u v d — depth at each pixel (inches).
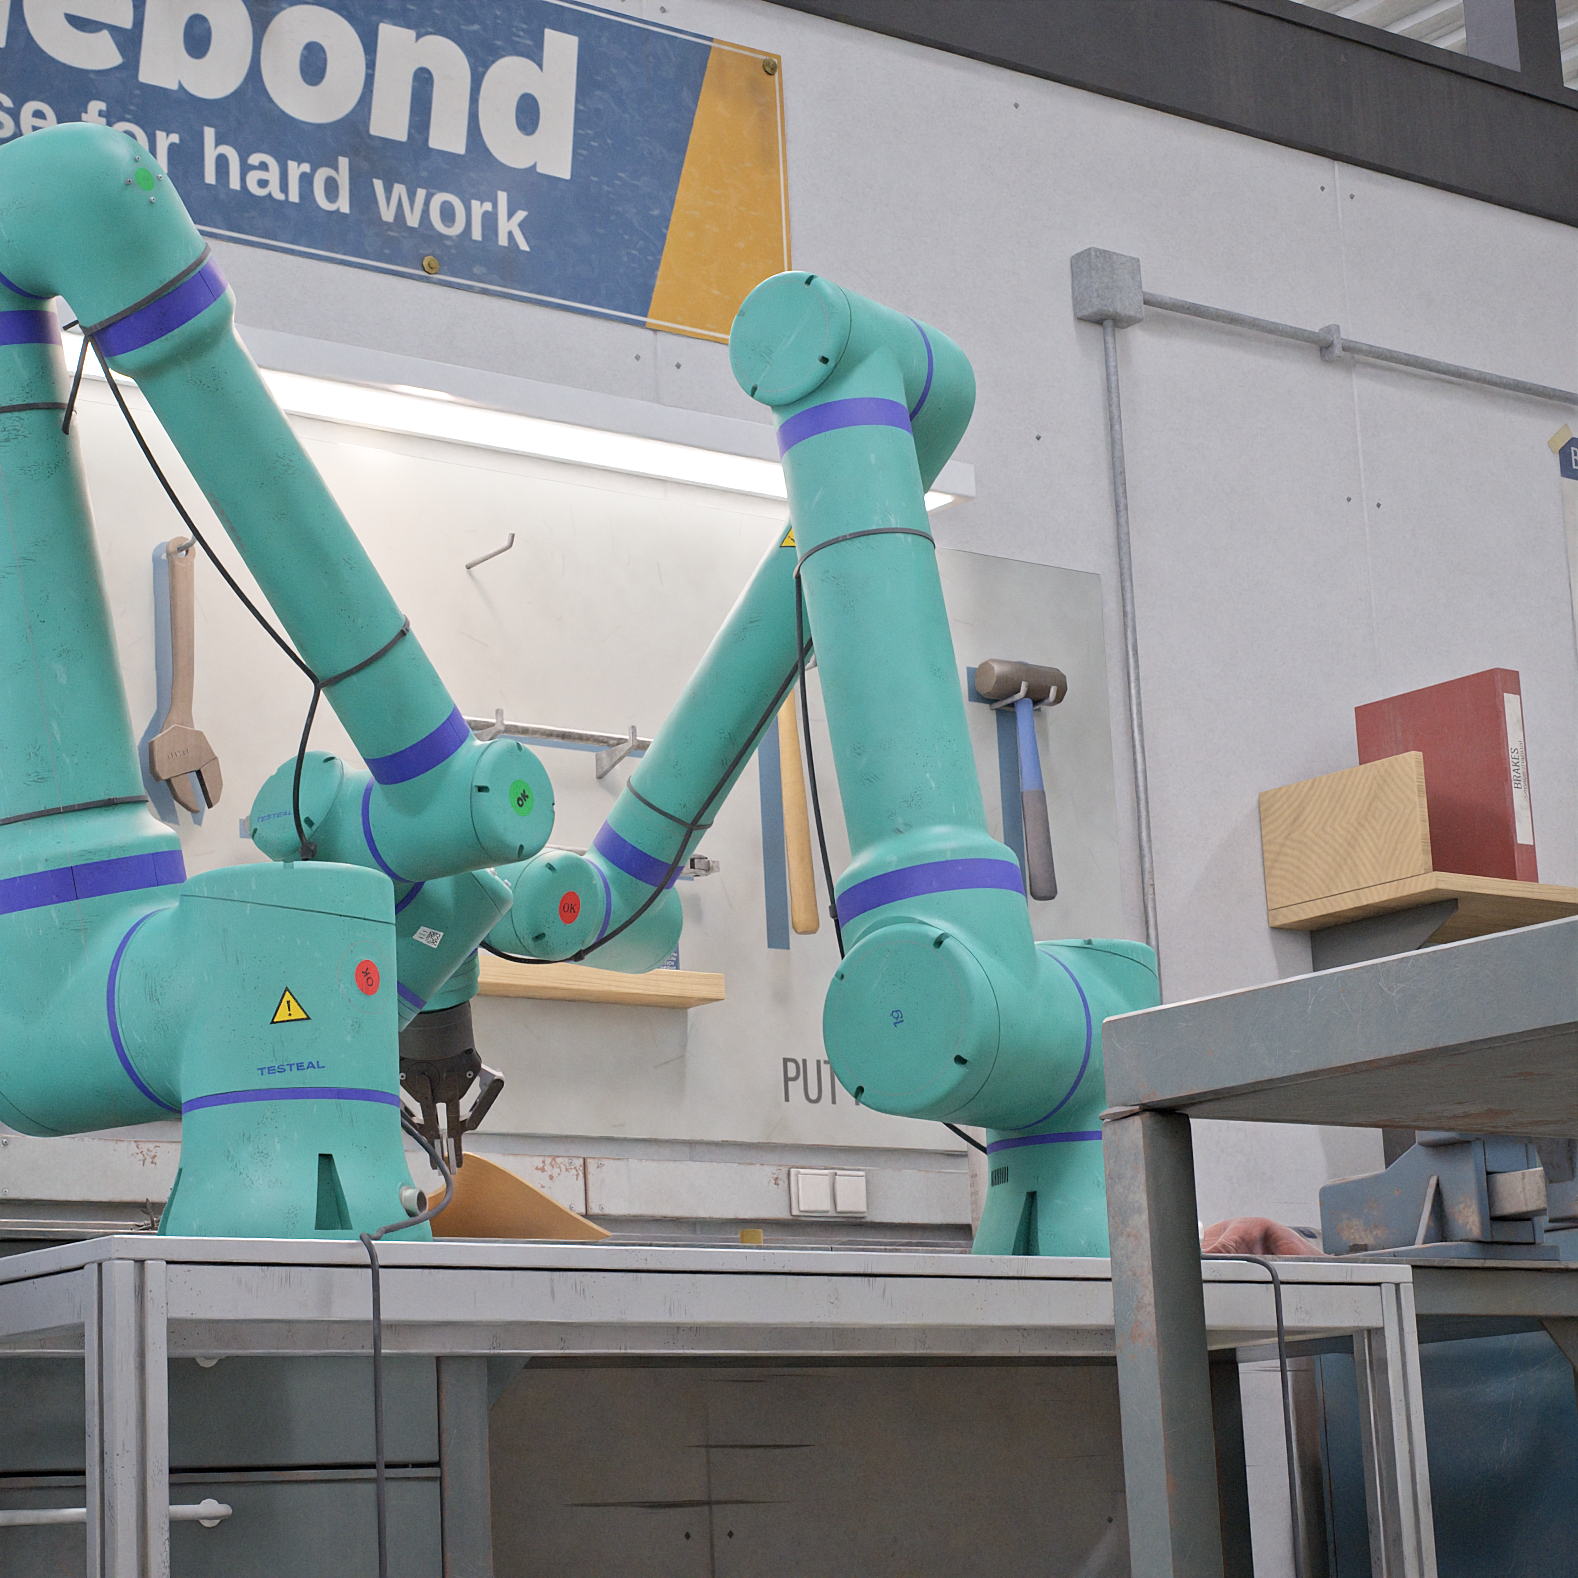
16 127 156.56
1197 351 199.54
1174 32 202.22
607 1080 164.74
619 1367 160.38
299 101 166.06
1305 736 198.74
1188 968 189.84
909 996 119.13
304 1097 104.68
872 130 187.85
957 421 132.00
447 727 116.64
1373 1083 60.29
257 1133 104.38
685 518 173.95
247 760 156.54
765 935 171.92
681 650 172.22
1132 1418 61.35
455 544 165.45
